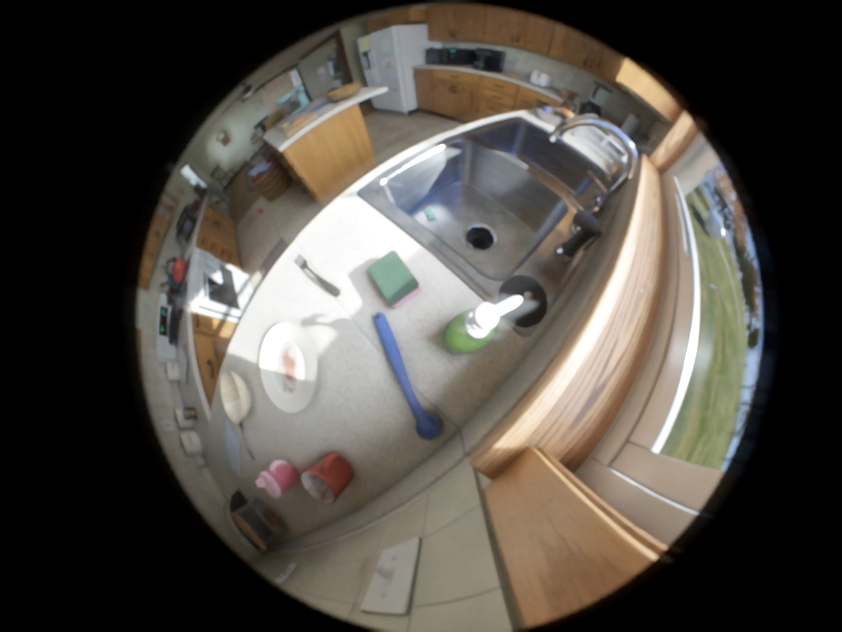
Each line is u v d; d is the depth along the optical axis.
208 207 0.718
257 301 0.368
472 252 0.591
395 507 0.209
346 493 0.292
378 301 0.367
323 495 0.225
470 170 0.576
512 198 0.561
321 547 0.153
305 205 1.496
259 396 0.325
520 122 0.520
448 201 0.628
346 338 0.355
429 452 0.319
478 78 0.905
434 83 1.169
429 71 0.980
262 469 0.280
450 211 0.619
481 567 0.055
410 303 0.367
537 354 0.304
